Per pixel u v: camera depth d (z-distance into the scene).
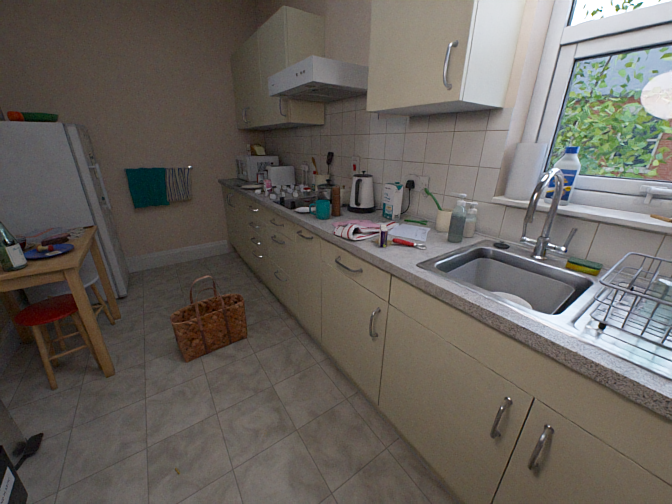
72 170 1.884
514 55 1.009
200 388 1.495
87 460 1.143
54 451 1.173
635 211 0.915
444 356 0.855
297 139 2.528
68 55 2.121
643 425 0.492
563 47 0.992
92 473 1.098
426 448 1.013
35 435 1.195
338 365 1.632
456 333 0.800
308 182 2.514
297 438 1.246
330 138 2.089
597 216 0.892
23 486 1.004
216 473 1.108
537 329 0.607
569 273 0.884
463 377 0.810
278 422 1.318
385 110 1.212
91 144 2.268
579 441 0.585
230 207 2.894
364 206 1.601
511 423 0.710
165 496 1.031
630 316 0.619
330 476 1.103
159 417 1.332
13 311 1.709
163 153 2.679
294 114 1.963
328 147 2.135
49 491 1.036
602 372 0.510
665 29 0.794
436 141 1.347
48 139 1.772
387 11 1.074
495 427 0.701
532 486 0.694
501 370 0.705
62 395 1.437
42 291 1.604
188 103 2.669
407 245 1.090
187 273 2.809
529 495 0.705
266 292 2.469
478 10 0.830
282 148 2.835
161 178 2.653
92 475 1.091
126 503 1.008
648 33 0.823
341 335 1.394
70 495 1.026
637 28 0.837
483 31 0.872
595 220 0.909
